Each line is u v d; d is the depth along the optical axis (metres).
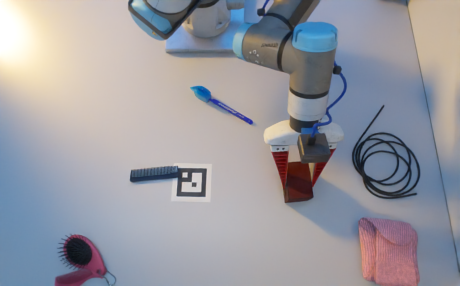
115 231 0.634
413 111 0.714
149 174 0.670
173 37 0.757
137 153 0.684
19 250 0.622
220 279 0.606
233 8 0.732
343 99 0.723
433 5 0.697
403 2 0.808
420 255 0.619
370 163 0.677
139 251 0.622
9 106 0.719
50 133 0.699
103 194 0.657
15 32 0.782
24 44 0.771
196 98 0.724
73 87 0.734
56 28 0.785
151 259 0.617
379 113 0.708
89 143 0.691
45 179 0.667
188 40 0.754
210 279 0.606
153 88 0.732
